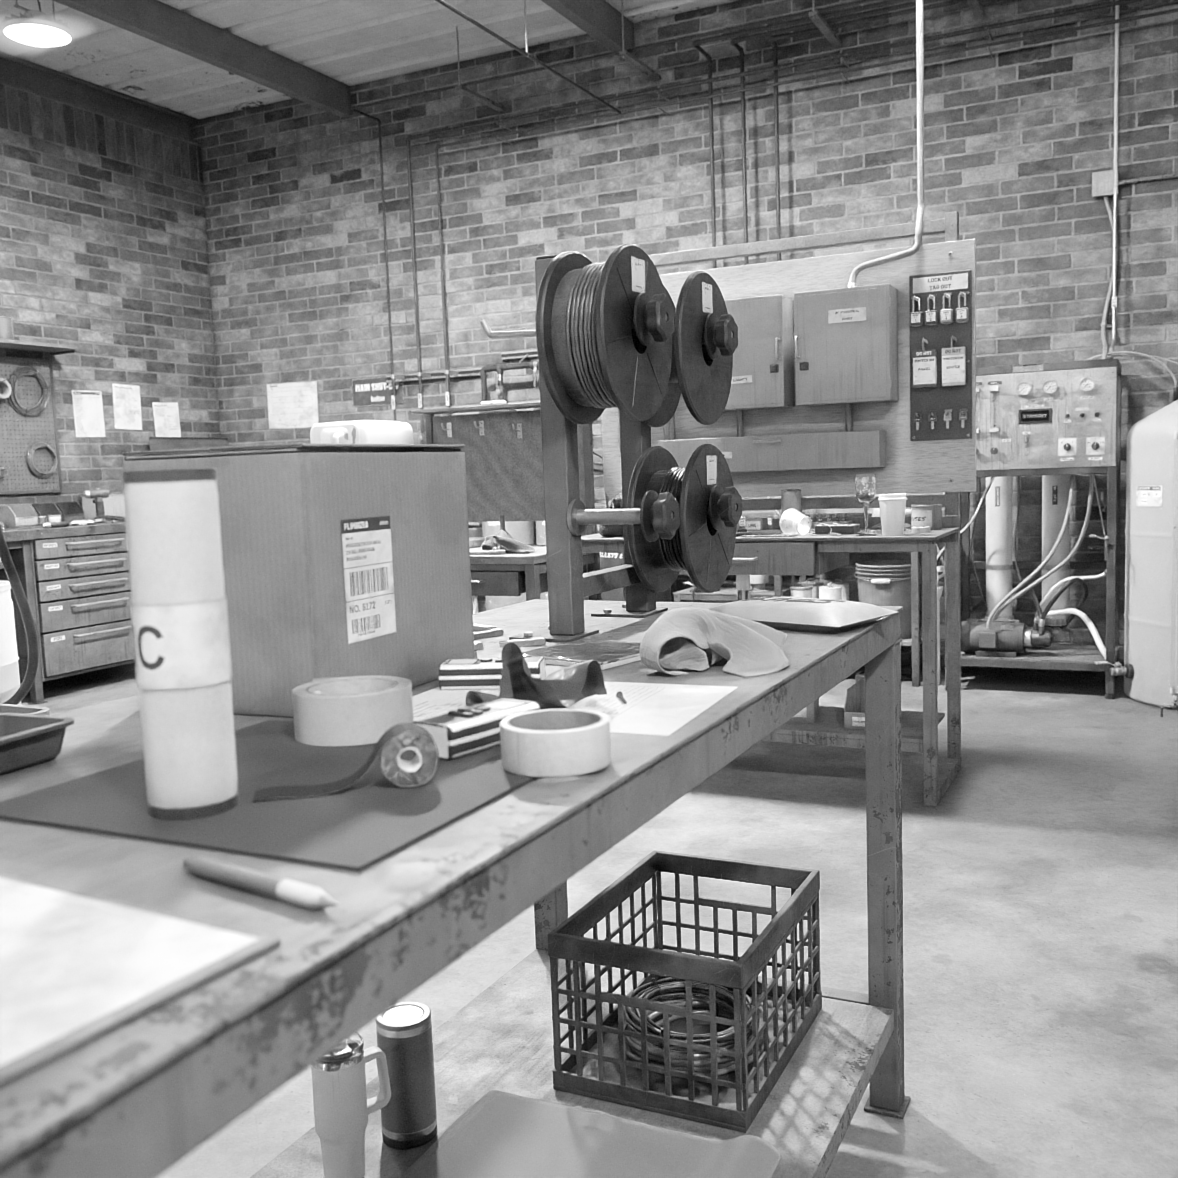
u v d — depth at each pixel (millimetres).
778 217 6088
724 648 1379
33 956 597
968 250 3876
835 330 3951
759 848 3344
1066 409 5128
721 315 1824
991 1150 1852
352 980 620
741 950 2647
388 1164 1551
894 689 1884
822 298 3958
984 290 5787
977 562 5860
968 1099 2001
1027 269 5690
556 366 1569
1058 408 5142
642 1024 1645
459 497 1427
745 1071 1589
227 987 562
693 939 2719
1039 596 5831
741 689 1259
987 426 5280
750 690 1251
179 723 827
